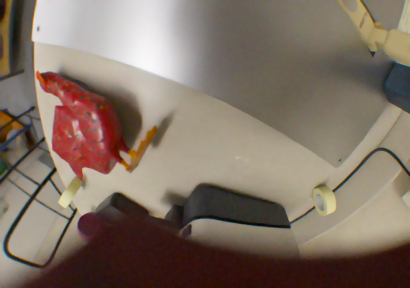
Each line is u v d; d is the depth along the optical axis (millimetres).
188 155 161
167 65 92
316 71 88
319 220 231
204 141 150
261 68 92
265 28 74
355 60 75
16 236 461
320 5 55
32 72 714
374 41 52
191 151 158
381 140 146
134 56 86
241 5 66
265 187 199
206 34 79
